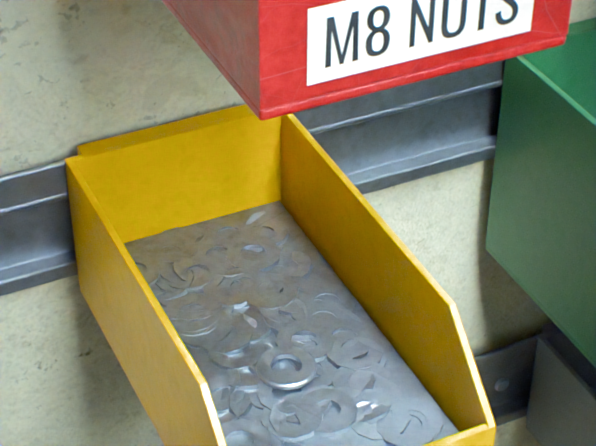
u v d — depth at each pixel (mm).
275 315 603
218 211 663
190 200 652
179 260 632
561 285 699
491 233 752
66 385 701
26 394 693
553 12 432
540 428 847
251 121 641
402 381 574
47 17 587
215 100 647
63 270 647
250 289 617
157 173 635
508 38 430
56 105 612
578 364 847
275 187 670
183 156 636
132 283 555
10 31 583
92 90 616
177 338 520
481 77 693
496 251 752
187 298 612
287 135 646
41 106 609
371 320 604
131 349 588
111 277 588
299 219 660
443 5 411
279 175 667
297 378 568
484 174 748
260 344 590
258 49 393
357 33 403
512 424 878
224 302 609
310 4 391
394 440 546
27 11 582
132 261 556
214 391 569
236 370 577
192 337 592
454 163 717
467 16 418
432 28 414
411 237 750
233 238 647
